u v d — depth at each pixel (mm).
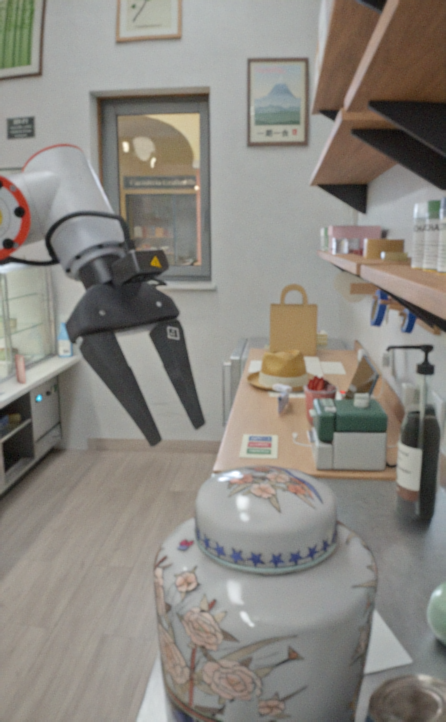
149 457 3618
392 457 1306
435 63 681
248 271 3428
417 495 996
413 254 910
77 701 1619
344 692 461
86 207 603
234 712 437
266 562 445
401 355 1614
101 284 591
